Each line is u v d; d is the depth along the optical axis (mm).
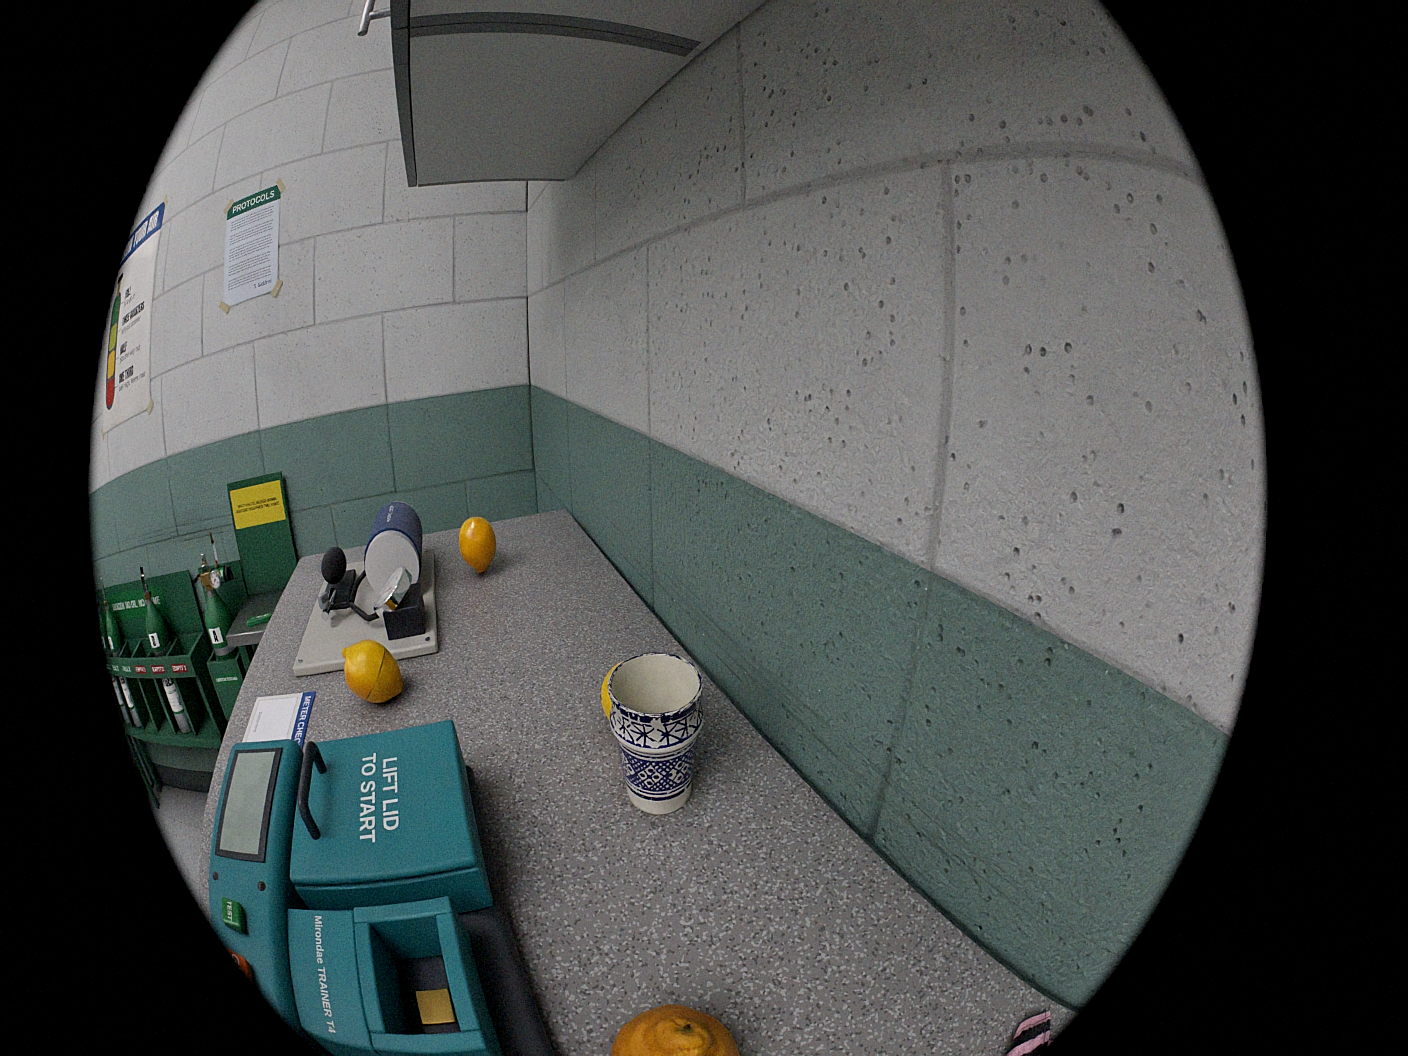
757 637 480
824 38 283
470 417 1350
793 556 417
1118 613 167
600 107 554
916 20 209
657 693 413
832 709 386
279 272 965
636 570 761
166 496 847
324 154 946
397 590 558
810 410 377
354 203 1038
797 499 406
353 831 239
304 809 217
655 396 630
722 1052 153
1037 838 202
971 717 259
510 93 475
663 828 361
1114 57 94
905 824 311
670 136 513
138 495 760
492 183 1224
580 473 995
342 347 1120
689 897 301
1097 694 176
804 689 419
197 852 681
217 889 125
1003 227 205
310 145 911
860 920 266
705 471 539
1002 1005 158
